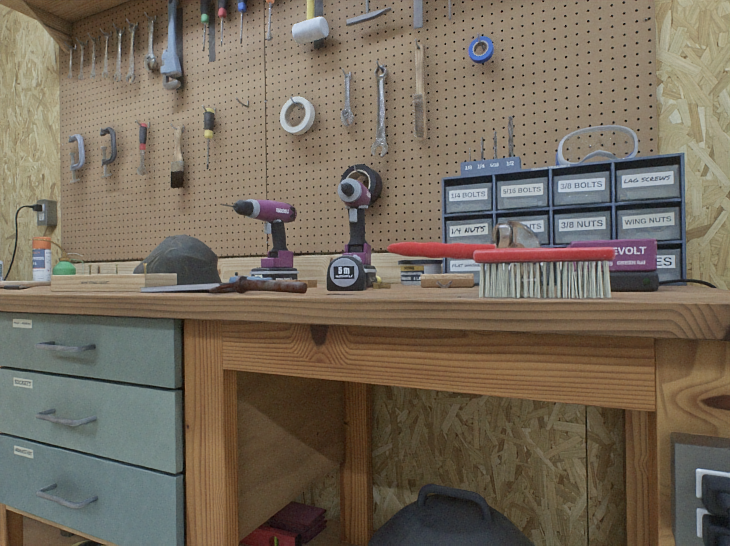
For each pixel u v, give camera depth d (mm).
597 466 1146
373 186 1308
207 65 1660
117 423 881
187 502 828
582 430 1160
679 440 483
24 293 990
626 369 532
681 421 509
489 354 599
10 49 2231
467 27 1257
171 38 1677
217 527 798
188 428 826
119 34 1823
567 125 1151
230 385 810
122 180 1856
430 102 1303
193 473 822
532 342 576
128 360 867
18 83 2204
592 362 547
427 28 1306
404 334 649
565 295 547
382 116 1331
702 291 669
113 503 887
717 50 1039
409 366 646
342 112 1389
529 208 1023
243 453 944
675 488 472
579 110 1139
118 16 1863
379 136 1332
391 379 658
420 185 1316
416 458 1349
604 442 1139
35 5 1862
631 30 1091
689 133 1062
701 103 1052
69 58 1999
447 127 1282
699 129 1054
